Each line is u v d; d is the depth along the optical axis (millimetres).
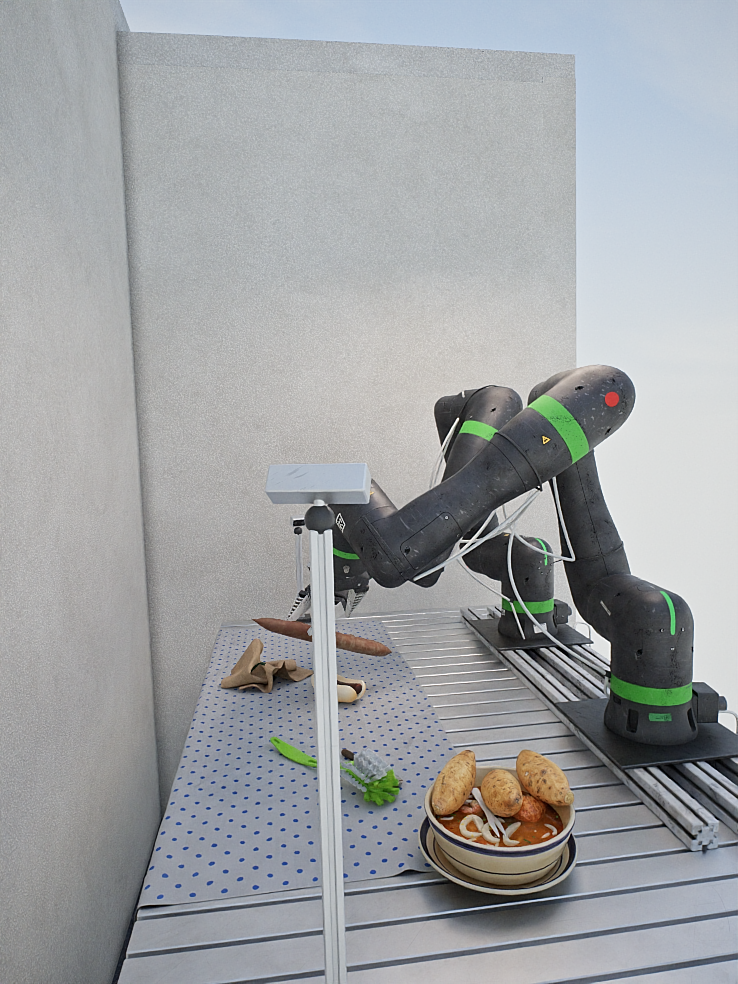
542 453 1033
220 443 2150
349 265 2157
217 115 2061
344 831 943
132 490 1999
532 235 2231
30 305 1214
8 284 1116
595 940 728
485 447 1077
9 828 1033
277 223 2114
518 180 2208
